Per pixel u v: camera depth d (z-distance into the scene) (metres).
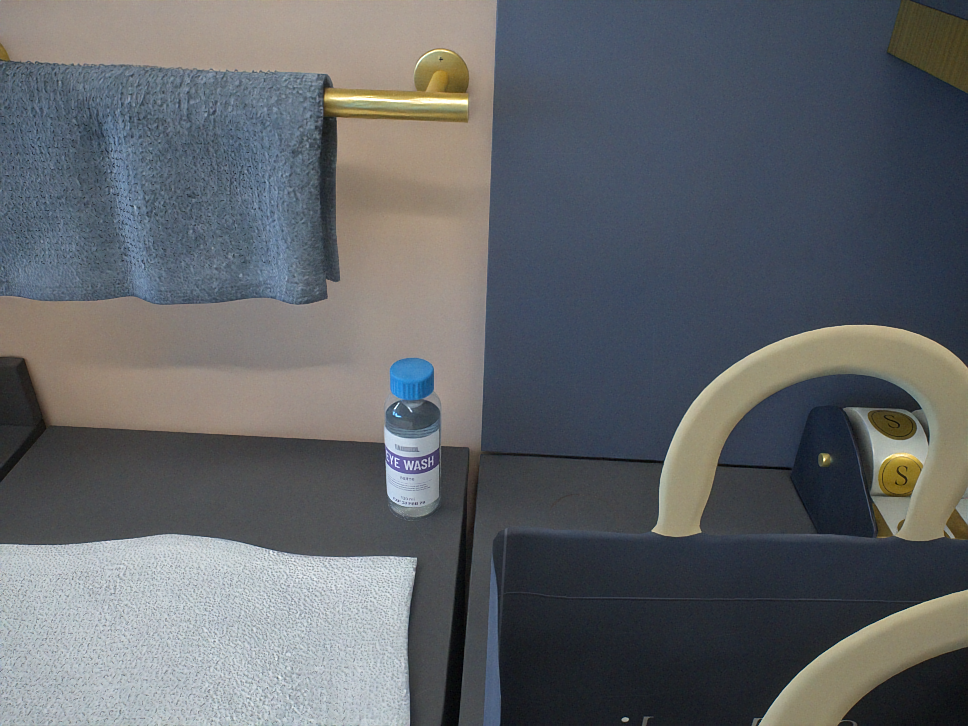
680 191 0.529
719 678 0.297
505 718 0.311
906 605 0.276
